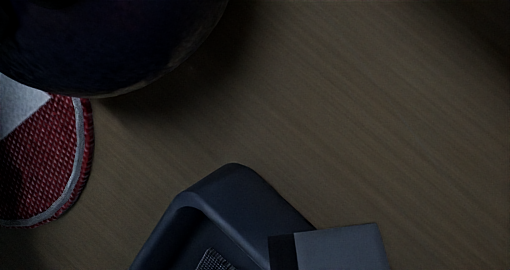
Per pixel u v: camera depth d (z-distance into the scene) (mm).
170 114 261
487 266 229
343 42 230
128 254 284
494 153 220
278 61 240
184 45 212
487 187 223
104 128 274
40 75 210
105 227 286
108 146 276
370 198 239
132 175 275
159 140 266
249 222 238
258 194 246
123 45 203
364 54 228
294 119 243
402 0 220
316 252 64
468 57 216
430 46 220
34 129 284
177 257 270
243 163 255
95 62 205
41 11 199
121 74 210
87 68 206
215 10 213
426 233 235
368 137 234
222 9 217
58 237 297
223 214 236
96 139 277
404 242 238
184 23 206
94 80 210
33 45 204
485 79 216
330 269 62
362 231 65
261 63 243
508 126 216
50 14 198
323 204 246
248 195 244
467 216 228
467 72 217
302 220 247
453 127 223
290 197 251
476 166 223
